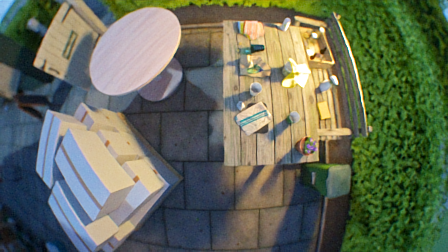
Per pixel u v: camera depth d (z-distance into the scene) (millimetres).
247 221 1678
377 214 1136
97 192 688
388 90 1089
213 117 1813
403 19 670
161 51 1084
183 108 1818
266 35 1156
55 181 725
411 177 784
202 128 1795
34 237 1331
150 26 1117
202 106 1825
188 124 1797
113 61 1072
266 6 2002
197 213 1678
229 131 1056
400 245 663
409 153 839
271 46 1143
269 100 1087
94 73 1057
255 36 1135
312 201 1718
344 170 1157
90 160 736
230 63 1115
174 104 1821
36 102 1284
